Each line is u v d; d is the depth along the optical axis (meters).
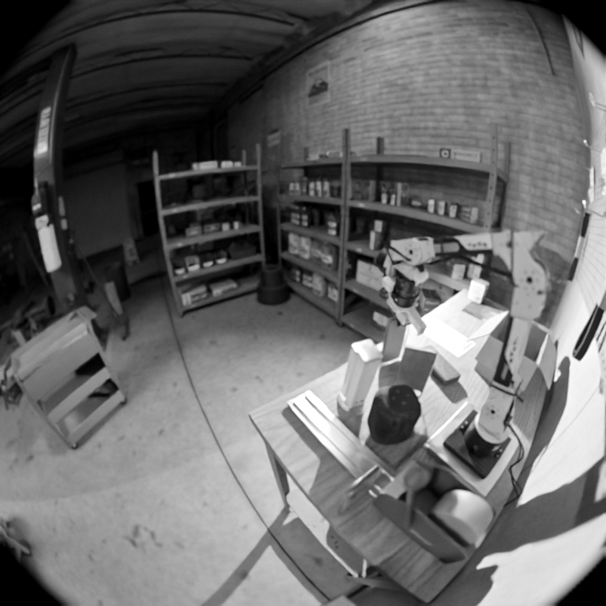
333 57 1.775
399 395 0.446
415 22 0.899
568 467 0.172
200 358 2.049
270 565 0.673
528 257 0.256
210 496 0.993
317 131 2.478
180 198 7.688
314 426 0.515
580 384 0.310
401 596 0.258
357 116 1.963
